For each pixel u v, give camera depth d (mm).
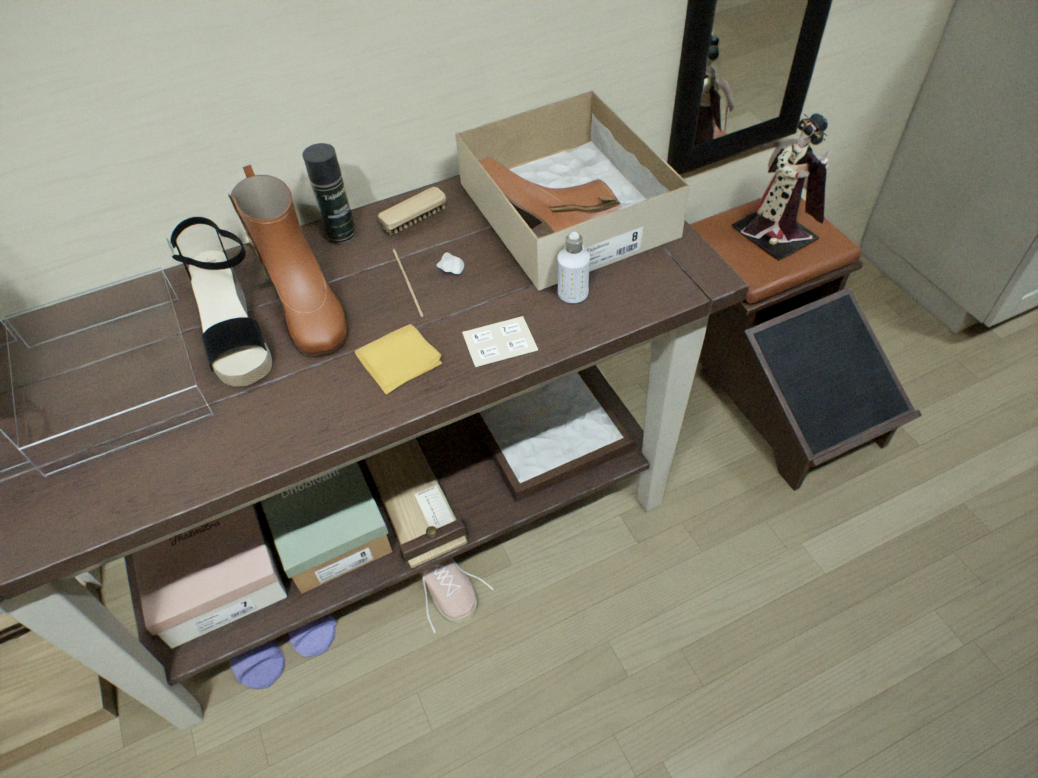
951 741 1526
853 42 1758
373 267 1338
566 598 1732
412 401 1152
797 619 1684
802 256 1775
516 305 1267
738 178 1908
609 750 1536
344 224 1349
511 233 1303
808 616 1687
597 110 1458
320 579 1542
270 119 1283
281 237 1179
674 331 1350
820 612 1692
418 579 1773
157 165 1255
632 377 2115
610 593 1735
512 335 1224
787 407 1770
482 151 1435
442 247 1361
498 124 1410
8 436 1140
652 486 1763
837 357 1818
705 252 1327
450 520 1624
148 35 1120
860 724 1550
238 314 1220
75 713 1557
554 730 1562
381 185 1466
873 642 1648
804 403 1777
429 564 1583
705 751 1529
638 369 2131
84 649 1233
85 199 1243
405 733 1570
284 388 1177
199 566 1471
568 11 1387
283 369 1200
